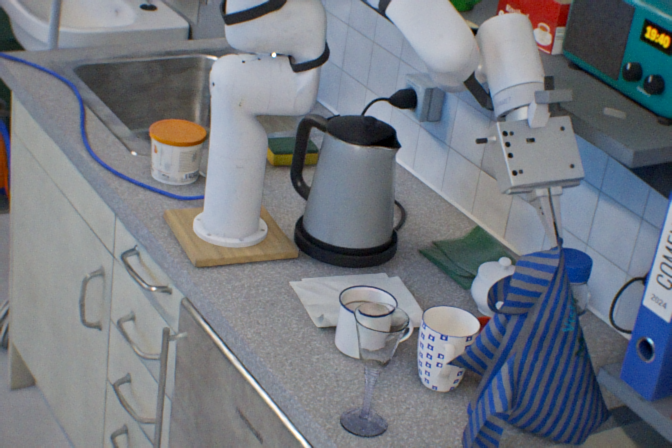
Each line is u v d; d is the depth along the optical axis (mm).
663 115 1708
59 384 2824
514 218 2246
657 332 1574
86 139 2433
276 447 1835
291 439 1791
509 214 2257
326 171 2088
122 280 2395
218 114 2016
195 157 2299
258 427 1878
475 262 2177
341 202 2086
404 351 1911
